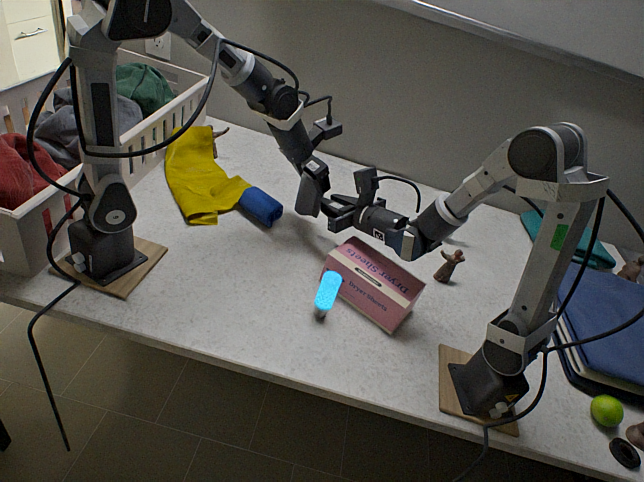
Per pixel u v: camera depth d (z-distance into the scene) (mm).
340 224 733
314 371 629
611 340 783
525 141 477
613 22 897
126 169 804
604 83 982
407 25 974
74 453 1146
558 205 486
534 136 468
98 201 556
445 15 898
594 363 713
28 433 1154
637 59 932
